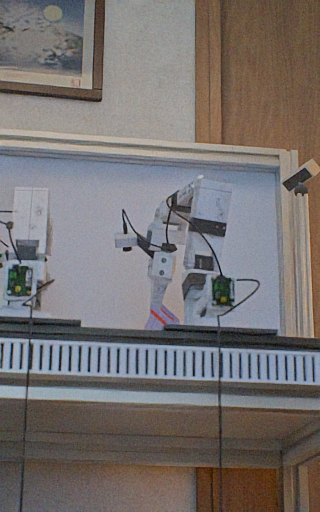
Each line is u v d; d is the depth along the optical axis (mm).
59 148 2050
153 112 2336
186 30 2422
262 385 1356
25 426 1237
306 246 1891
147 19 2412
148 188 2095
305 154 2429
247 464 1883
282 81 2483
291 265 2054
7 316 1347
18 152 2062
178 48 2402
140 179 2099
